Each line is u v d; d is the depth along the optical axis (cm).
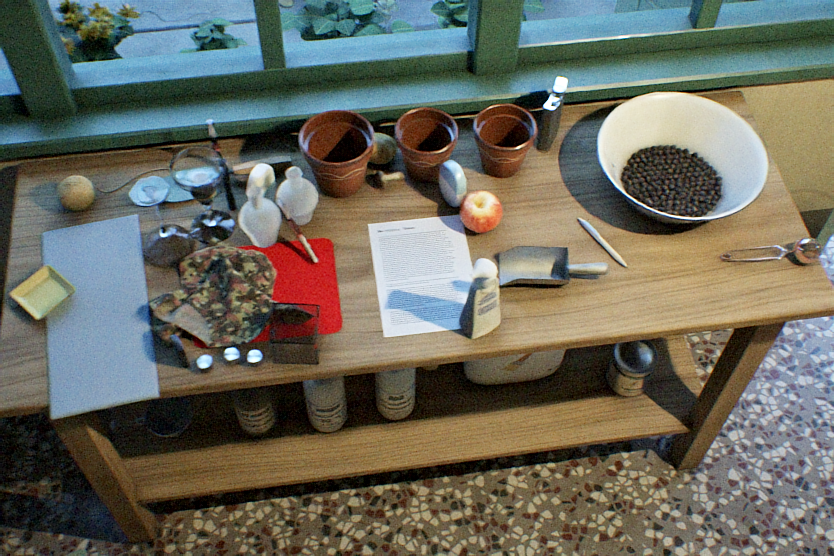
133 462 222.2
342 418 224.2
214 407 230.2
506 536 233.4
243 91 197.1
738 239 184.1
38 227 184.8
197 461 222.4
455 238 183.8
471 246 182.8
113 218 186.1
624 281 178.5
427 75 199.9
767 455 245.6
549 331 172.3
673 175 191.2
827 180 242.0
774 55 204.0
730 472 243.0
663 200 187.9
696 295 176.9
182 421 220.3
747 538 233.4
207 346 169.9
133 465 221.8
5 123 191.8
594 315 174.3
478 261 159.5
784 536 233.7
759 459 245.0
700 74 200.6
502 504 238.0
